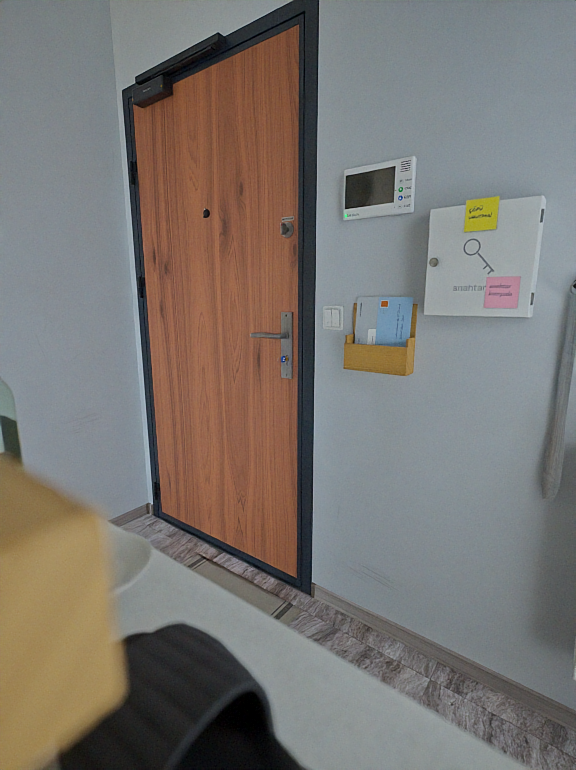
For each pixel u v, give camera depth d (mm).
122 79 1850
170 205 1789
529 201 964
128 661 237
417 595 1391
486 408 1159
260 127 1444
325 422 1499
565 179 969
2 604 68
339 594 1595
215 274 1696
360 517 1477
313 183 1354
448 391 1215
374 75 1190
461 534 1264
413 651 1413
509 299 1021
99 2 1783
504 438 1144
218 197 1616
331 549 1582
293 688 280
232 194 1571
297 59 1317
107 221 1931
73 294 1849
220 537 1969
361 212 1257
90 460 2011
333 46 1248
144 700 205
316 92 1297
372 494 1430
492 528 1205
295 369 1531
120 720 199
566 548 1098
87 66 1776
